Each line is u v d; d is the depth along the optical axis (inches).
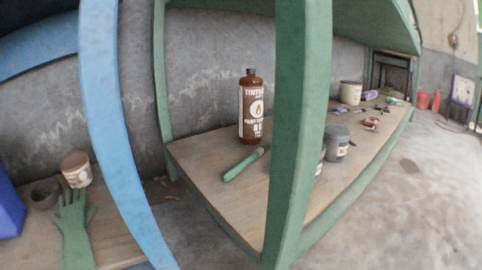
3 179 5.95
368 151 24.53
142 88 25.36
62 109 17.75
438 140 42.28
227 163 22.54
